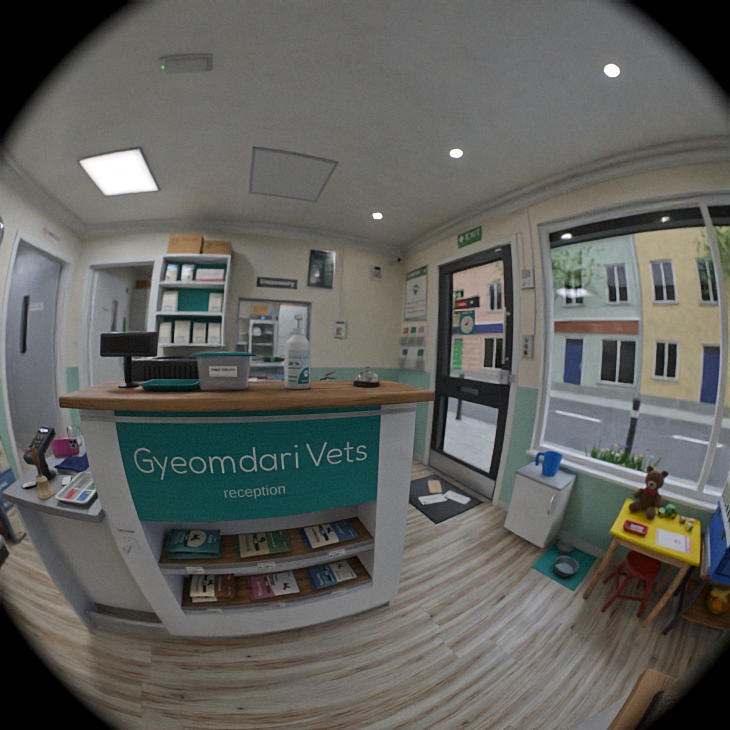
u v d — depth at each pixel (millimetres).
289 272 2504
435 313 2577
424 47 491
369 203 1964
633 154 641
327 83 712
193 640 497
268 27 324
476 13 263
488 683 442
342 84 726
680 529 491
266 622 628
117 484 416
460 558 1262
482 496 1985
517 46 370
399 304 3152
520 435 1694
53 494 293
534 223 1496
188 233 1935
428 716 337
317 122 990
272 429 630
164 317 1931
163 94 462
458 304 2317
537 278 1546
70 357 1380
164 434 493
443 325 2494
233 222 2075
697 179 364
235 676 409
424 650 659
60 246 943
